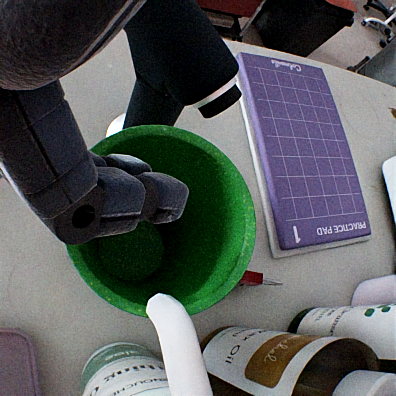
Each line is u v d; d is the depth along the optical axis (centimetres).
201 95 14.8
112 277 19.1
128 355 15.6
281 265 26.7
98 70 25.8
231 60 14.7
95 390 11.9
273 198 26.8
